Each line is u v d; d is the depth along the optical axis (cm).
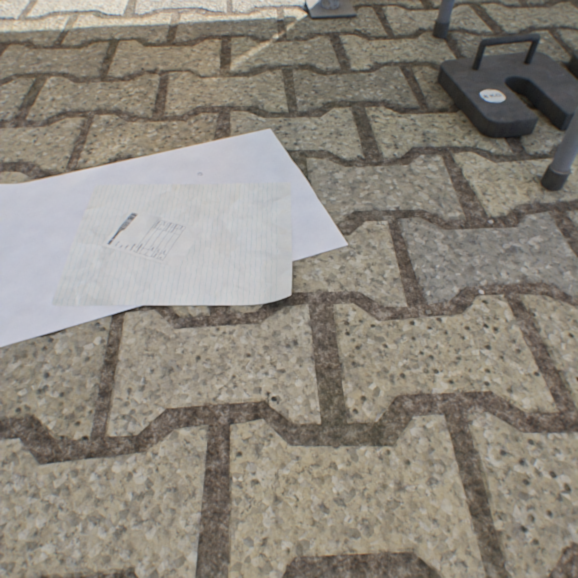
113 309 55.7
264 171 71.7
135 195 68.1
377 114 82.1
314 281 58.5
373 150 75.9
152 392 49.1
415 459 44.7
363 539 40.5
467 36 101.1
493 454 45.0
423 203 67.5
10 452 45.2
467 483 43.5
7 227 64.2
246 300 56.5
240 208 66.3
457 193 69.2
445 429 46.6
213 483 43.5
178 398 48.7
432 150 76.0
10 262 59.8
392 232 64.2
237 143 76.5
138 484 43.3
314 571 39.1
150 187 69.3
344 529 41.0
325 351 52.4
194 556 39.7
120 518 41.5
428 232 63.8
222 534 40.9
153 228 63.7
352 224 65.1
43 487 43.2
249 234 63.3
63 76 91.0
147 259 60.4
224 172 71.6
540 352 52.3
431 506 42.1
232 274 59.0
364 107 84.0
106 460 44.7
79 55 95.9
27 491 43.0
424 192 69.0
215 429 46.8
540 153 75.4
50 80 89.5
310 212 66.0
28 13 109.7
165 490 43.0
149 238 62.5
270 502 42.3
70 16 108.5
